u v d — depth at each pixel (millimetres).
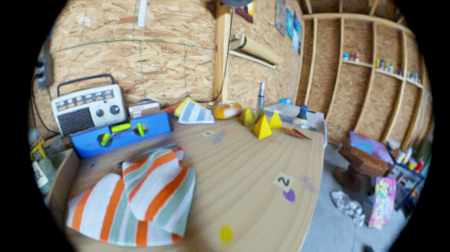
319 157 170
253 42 574
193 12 383
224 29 455
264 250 56
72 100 131
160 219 62
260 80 982
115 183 85
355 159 709
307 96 1974
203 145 205
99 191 63
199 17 414
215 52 548
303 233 64
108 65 243
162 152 131
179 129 264
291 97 2007
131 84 330
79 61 154
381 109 999
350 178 836
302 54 1886
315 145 210
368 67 1015
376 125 1113
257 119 316
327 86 1716
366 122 1265
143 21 265
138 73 337
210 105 447
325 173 1085
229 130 273
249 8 575
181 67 459
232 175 140
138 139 193
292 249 53
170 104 481
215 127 287
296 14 1197
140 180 94
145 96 386
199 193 110
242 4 362
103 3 121
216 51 540
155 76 391
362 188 723
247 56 728
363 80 1166
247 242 64
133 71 320
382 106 975
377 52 799
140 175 104
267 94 1171
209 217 85
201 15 415
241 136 246
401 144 682
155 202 72
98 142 129
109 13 162
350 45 1144
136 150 167
